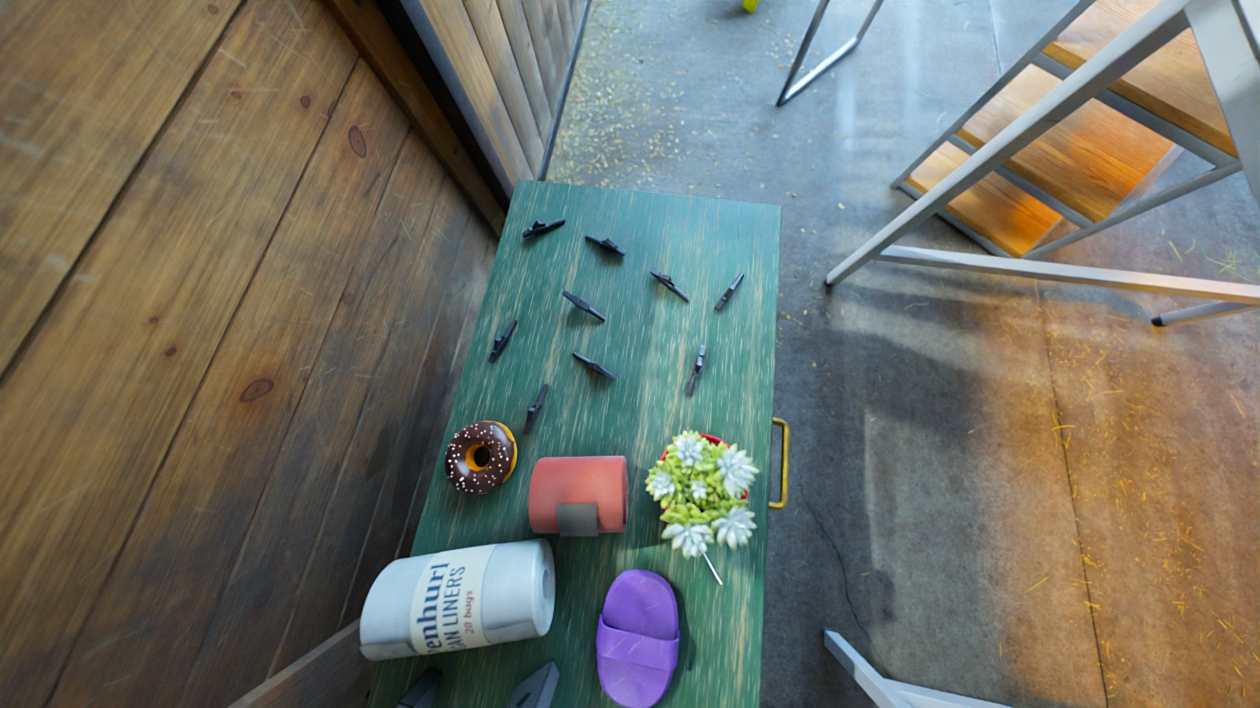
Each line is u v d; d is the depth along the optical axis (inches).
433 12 24.03
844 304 43.43
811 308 43.51
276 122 18.32
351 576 28.08
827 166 49.06
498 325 21.87
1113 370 39.61
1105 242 43.83
